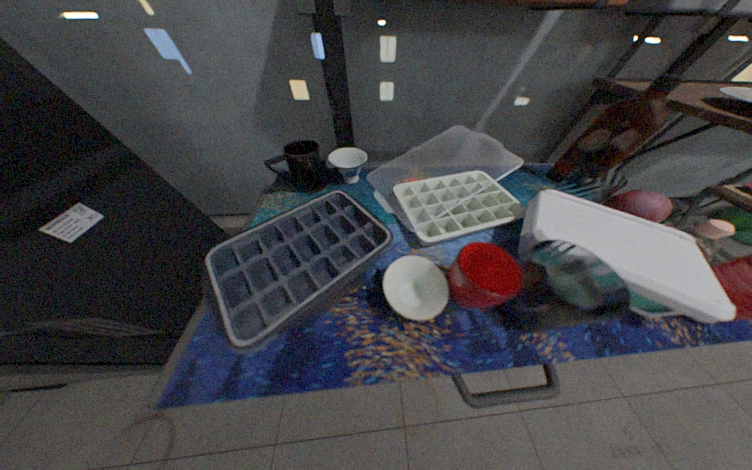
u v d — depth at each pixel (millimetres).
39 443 508
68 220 330
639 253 231
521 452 525
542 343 224
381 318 236
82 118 352
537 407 587
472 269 258
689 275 213
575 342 225
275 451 512
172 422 541
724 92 344
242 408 565
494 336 227
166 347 473
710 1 330
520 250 290
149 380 600
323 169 372
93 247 358
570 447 534
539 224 259
